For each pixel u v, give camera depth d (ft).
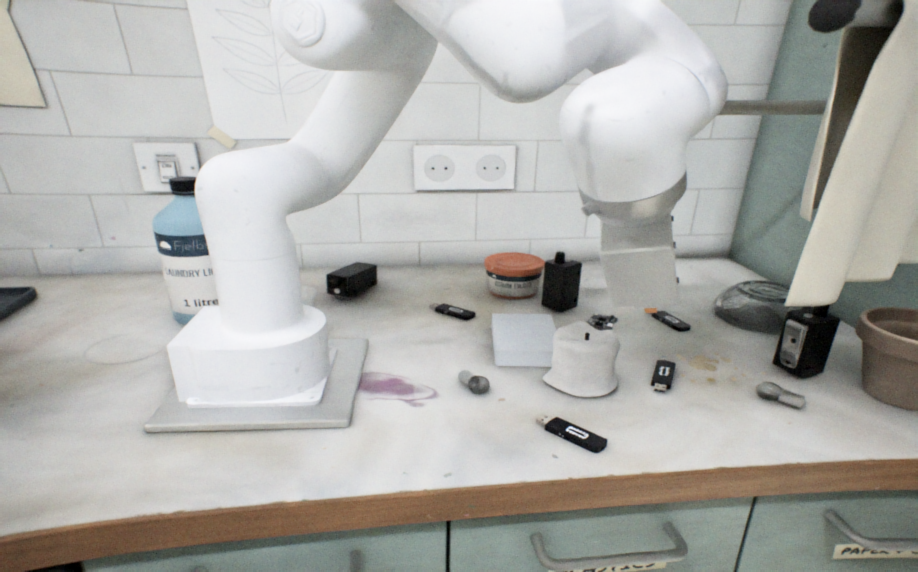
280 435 1.934
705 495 1.835
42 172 3.068
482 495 1.714
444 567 1.899
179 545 1.639
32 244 3.215
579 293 3.154
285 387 2.044
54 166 3.063
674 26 1.332
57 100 2.939
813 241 1.471
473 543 1.870
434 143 3.256
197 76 2.966
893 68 1.293
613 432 1.978
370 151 2.090
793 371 2.331
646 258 1.462
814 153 1.444
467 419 2.030
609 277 1.542
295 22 1.457
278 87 3.027
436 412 2.067
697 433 1.985
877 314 2.269
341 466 1.793
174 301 2.651
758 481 1.839
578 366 2.119
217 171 1.780
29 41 2.831
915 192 1.619
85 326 2.678
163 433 1.940
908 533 2.103
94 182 3.118
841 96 1.448
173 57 2.918
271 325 2.005
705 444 1.930
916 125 1.532
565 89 3.227
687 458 1.860
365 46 1.519
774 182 3.346
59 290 3.070
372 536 1.799
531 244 3.599
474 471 1.779
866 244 1.677
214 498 1.662
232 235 1.846
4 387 2.201
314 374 2.114
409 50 1.707
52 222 3.179
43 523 1.590
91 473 1.760
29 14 2.791
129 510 1.621
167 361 2.387
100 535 1.587
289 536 1.754
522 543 1.899
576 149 1.349
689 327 2.729
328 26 1.444
